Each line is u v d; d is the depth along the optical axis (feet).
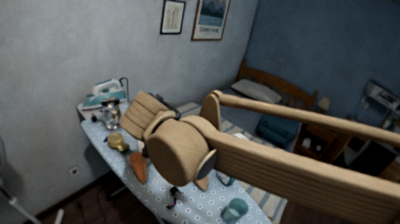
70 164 3.456
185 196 1.860
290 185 0.561
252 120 6.252
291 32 6.729
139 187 1.835
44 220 3.006
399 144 0.364
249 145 0.664
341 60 5.786
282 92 8.126
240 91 7.779
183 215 1.659
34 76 2.086
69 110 2.958
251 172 0.662
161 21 3.740
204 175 0.764
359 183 0.391
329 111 6.901
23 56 1.781
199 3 4.301
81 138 3.479
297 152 7.368
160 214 1.634
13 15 1.341
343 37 5.359
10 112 1.900
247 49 8.409
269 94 7.347
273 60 7.805
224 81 8.221
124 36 3.220
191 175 0.676
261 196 3.216
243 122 6.026
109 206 4.017
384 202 0.328
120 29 3.058
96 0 2.335
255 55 8.277
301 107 7.619
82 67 2.808
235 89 7.883
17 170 2.270
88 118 2.721
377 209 0.347
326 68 6.352
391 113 4.851
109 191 4.391
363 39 4.812
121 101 3.242
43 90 2.330
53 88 2.486
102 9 2.525
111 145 2.162
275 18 6.897
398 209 0.290
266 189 0.641
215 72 7.098
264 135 5.362
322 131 6.334
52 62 2.267
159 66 4.493
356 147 6.147
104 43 2.942
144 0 3.091
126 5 2.854
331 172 0.464
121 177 1.904
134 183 1.863
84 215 3.576
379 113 5.281
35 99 2.255
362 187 0.380
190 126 0.753
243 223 1.667
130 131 0.852
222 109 6.515
